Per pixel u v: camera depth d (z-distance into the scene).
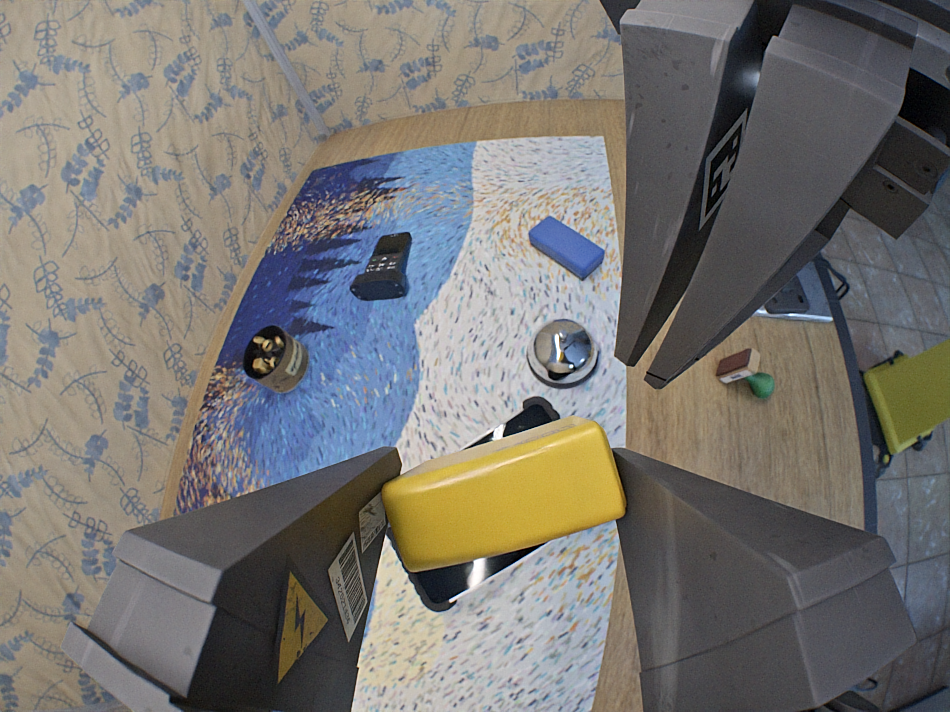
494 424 0.401
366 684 0.292
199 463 0.465
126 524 0.372
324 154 0.776
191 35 0.367
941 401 0.472
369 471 0.096
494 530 0.095
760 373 0.328
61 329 0.288
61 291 0.283
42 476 0.244
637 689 0.243
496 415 0.405
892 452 0.652
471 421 0.408
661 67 0.051
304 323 0.531
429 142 0.683
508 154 0.607
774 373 0.347
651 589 0.071
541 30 0.530
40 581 0.195
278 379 0.448
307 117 0.746
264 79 0.578
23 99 0.143
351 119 0.782
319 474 0.085
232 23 0.438
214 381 0.529
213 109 0.480
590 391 0.393
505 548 0.095
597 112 0.627
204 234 0.534
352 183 0.674
